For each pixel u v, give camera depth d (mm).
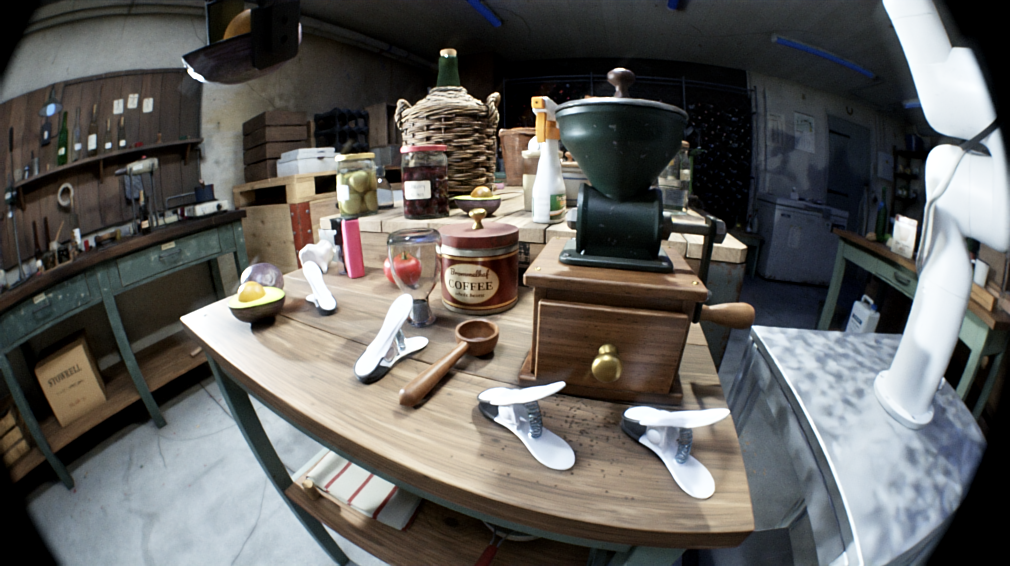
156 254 896
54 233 501
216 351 282
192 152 1328
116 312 700
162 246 922
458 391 254
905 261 519
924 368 102
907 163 1546
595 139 206
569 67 3331
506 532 418
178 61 1050
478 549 397
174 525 462
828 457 144
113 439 623
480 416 225
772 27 1414
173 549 374
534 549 394
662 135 191
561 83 3385
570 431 206
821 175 2433
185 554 387
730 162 2757
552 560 371
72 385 454
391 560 364
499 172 2399
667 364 209
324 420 210
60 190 494
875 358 232
